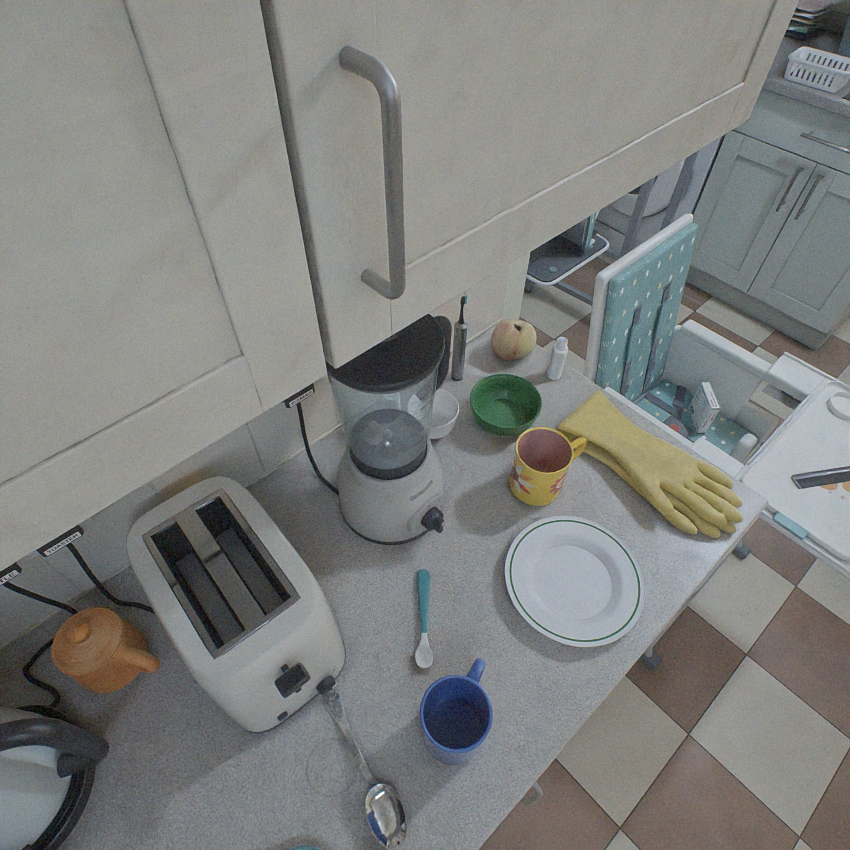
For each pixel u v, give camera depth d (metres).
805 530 1.065
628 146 0.521
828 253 2.167
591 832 1.410
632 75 0.464
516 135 0.410
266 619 0.623
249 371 0.363
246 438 0.880
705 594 1.786
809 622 1.734
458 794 0.689
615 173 0.532
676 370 1.555
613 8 0.401
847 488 1.136
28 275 0.246
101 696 0.752
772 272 2.349
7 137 0.214
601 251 1.430
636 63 0.458
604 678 0.771
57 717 0.720
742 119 0.659
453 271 0.449
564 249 1.431
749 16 0.537
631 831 1.412
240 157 0.276
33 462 0.300
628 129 0.508
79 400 0.297
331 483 0.957
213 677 0.588
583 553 0.877
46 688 0.751
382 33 0.292
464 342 1.026
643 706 1.587
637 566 0.849
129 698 0.751
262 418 0.878
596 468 0.980
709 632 1.713
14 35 0.198
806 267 2.250
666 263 1.262
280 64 0.268
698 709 1.583
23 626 0.793
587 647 0.796
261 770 0.702
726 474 0.974
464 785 0.694
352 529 0.885
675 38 0.475
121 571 0.859
